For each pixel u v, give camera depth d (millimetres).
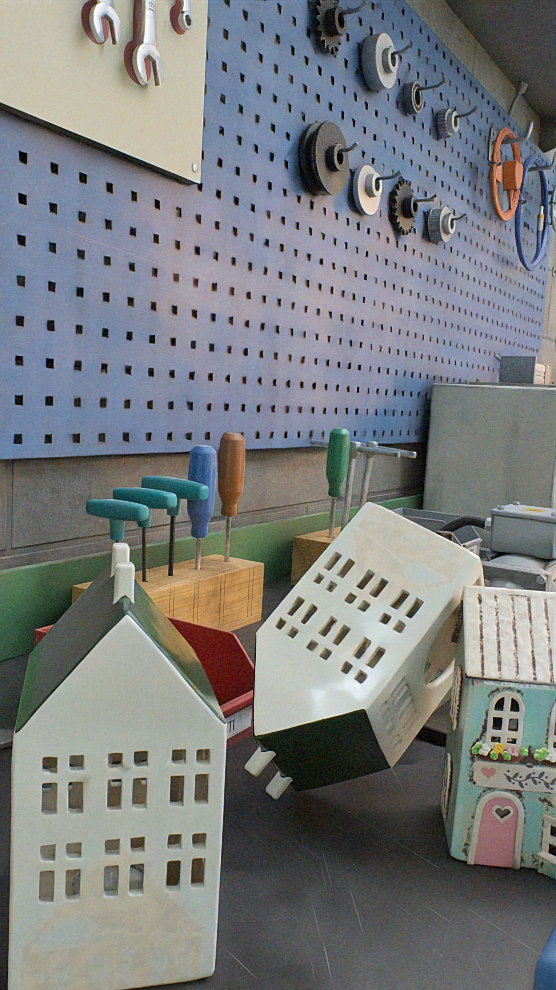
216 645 684
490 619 490
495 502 1561
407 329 1530
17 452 789
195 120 932
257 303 1104
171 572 885
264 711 490
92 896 357
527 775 474
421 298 1569
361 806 547
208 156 983
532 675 469
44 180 780
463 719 486
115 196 861
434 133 1536
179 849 364
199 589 875
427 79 1483
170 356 964
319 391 1274
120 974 365
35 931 352
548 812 476
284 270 1152
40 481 848
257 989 373
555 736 470
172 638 403
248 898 440
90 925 358
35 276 784
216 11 966
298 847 493
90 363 857
